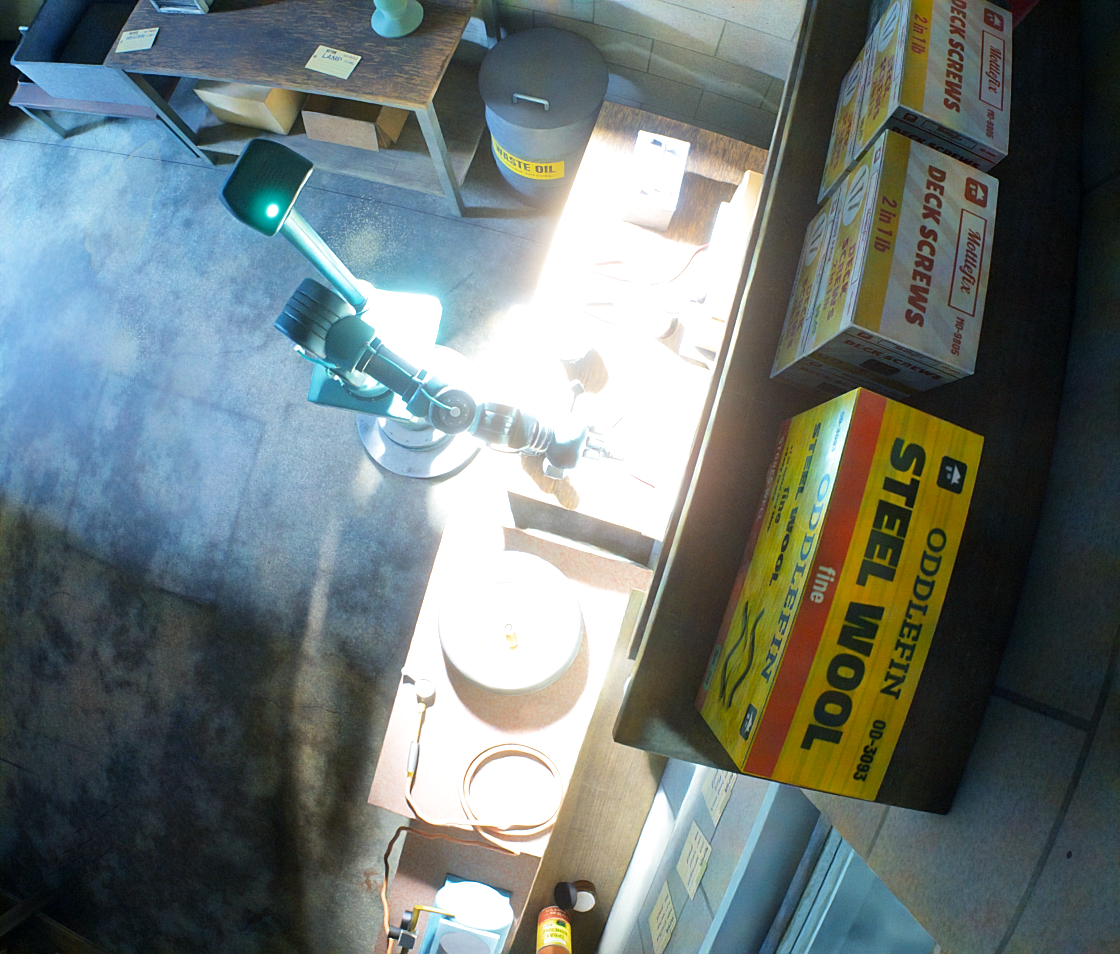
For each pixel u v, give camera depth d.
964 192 0.319
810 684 0.318
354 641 2.546
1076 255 0.462
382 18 1.757
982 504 0.453
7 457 2.570
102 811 2.504
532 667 1.835
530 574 1.840
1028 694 0.407
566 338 1.700
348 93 1.792
